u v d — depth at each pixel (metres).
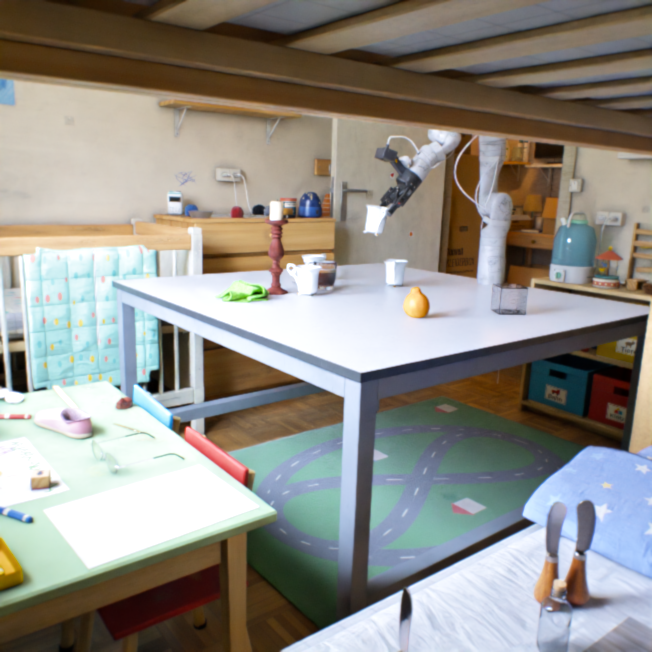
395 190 2.034
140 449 1.310
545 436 2.749
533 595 0.940
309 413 2.971
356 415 1.180
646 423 1.514
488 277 2.283
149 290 1.942
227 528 1.023
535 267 5.430
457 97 0.789
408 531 1.955
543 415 3.044
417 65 0.704
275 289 1.943
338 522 1.995
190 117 3.045
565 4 0.496
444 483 2.286
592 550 1.049
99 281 2.254
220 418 2.871
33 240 2.108
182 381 2.707
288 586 1.659
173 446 1.330
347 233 3.405
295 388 2.629
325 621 1.530
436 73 0.815
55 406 1.543
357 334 1.440
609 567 1.019
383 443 2.630
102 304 2.275
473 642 0.838
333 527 1.965
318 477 2.301
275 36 0.665
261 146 3.312
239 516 1.057
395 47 0.663
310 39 0.599
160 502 1.093
